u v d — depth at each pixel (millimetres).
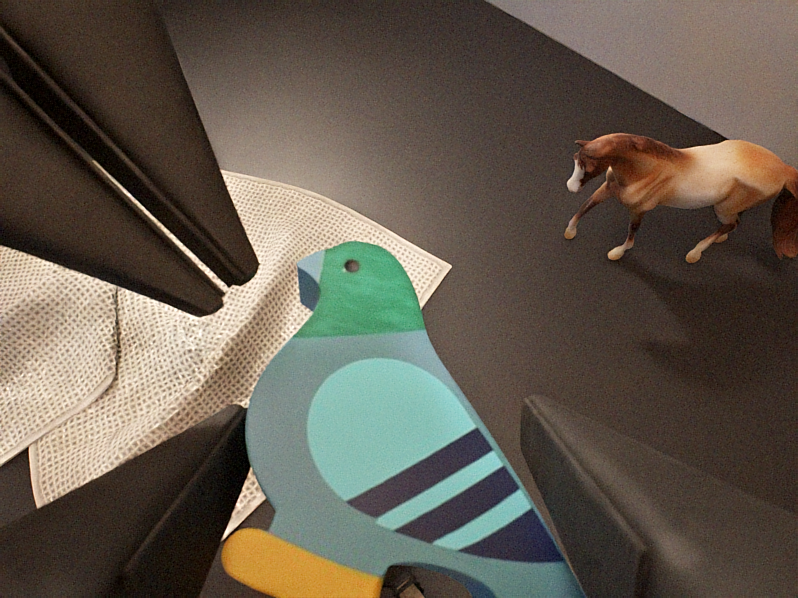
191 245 93
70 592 53
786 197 411
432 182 556
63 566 56
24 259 531
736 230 503
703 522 61
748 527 60
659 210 521
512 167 561
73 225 76
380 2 739
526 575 89
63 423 437
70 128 86
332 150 590
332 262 115
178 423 411
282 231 513
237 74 672
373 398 101
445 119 606
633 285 478
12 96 75
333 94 640
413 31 698
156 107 83
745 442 401
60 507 68
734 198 399
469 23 701
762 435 402
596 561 71
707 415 413
